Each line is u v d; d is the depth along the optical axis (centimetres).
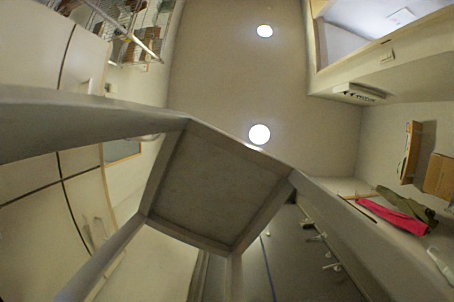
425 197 74.4
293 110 185.3
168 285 42.5
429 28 20.3
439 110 63.2
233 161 40.3
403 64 47.3
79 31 22.5
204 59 175.3
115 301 26.6
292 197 160.1
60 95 6.1
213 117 186.5
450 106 49.4
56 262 16.2
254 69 177.6
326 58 137.2
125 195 107.0
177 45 171.5
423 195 77.5
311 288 51.7
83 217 32.3
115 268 42.7
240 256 40.8
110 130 11.5
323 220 99.6
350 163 196.3
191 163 40.3
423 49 30.0
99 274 16.0
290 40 170.7
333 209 18.7
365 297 34.2
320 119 186.9
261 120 187.2
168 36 147.1
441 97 53.6
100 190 42.3
